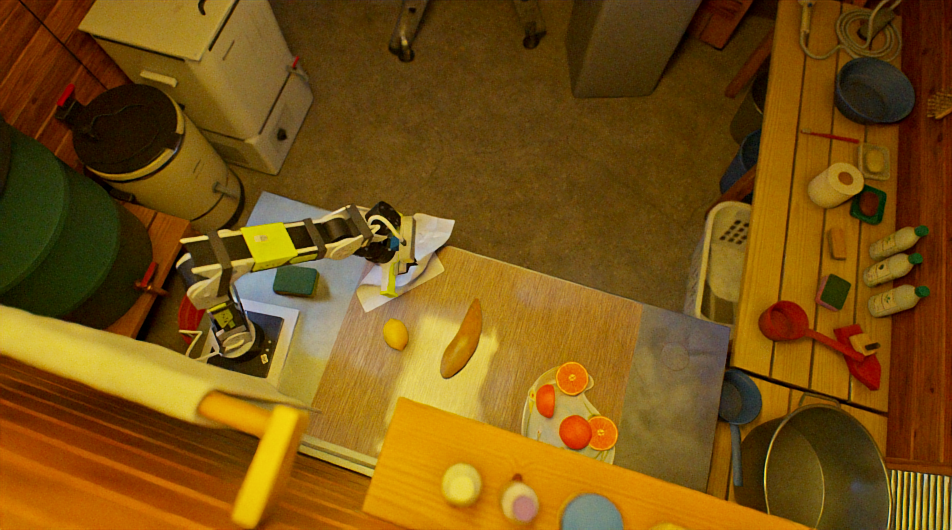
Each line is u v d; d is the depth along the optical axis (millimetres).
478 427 696
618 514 616
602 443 1114
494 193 2255
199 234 1842
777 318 1552
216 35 1595
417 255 1250
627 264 2149
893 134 1760
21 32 1541
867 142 1751
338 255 974
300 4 2597
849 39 1881
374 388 1189
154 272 1680
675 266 2146
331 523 559
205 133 2041
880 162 1693
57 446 495
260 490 443
